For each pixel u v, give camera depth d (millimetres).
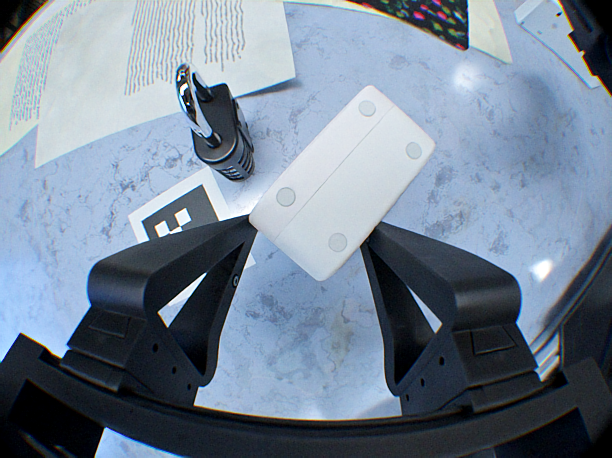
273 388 175
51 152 160
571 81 178
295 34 166
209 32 163
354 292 174
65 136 160
